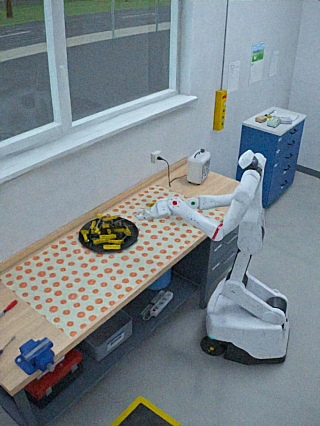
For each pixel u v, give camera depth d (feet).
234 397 8.756
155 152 10.531
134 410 8.404
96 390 8.835
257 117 14.168
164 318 9.812
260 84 14.318
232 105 13.150
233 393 8.845
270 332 8.964
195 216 7.655
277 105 16.301
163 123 10.466
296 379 9.138
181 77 10.838
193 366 9.479
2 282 7.494
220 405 8.583
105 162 9.216
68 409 8.381
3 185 7.175
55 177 8.149
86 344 8.615
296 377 9.186
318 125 16.835
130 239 8.746
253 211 8.005
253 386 9.000
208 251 9.981
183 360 9.625
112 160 9.386
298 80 16.536
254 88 14.033
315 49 15.485
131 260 8.177
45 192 8.071
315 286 11.893
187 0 9.676
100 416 8.282
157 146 10.616
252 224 8.012
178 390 8.906
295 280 12.120
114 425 8.090
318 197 16.405
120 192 10.052
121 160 9.647
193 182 10.864
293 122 14.377
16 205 7.581
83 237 8.763
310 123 17.032
